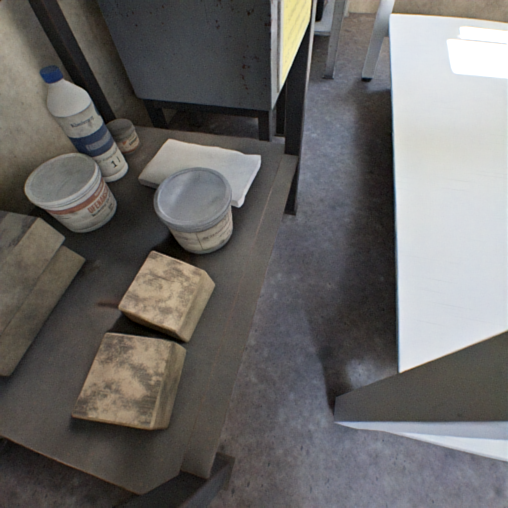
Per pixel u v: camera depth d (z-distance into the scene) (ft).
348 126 3.541
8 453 1.850
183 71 2.292
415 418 0.761
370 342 2.126
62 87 1.625
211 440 1.239
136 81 2.481
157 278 1.452
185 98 2.501
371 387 1.181
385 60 4.399
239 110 2.507
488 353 0.529
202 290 1.492
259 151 2.262
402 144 2.143
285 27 0.931
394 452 1.757
